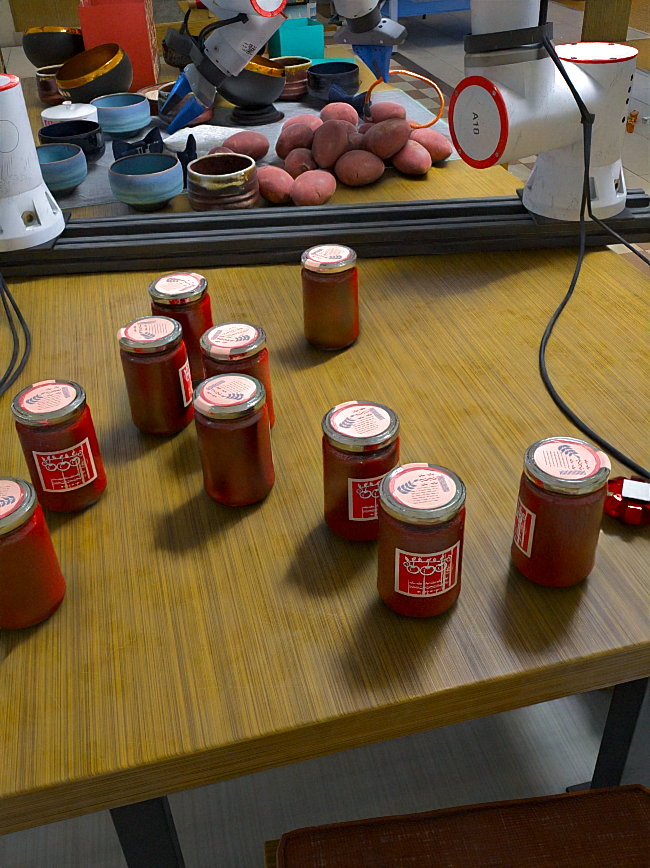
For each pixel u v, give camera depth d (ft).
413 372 3.284
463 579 2.383
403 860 2.650
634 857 2.630
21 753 1.990
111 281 4.067
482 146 3.687
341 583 2.390
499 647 2.183
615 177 4.029
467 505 2.638
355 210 4.314
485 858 2.650
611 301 3.687
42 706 2.095
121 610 2.343
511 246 4.144
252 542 2.543
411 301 3.767
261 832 4.404
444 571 2.163
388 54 4.971
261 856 4.302
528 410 3.042
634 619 2.240
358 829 2.753
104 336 3.625
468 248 4.143
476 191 4.832
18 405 2.517
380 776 4.631
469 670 2.129
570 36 19.621
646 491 2.518
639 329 3.479
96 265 4.133
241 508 2.672
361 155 4.885
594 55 3.754
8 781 1.932
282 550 2.509
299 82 6.432
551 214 4.065
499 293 3.793
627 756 3.909
